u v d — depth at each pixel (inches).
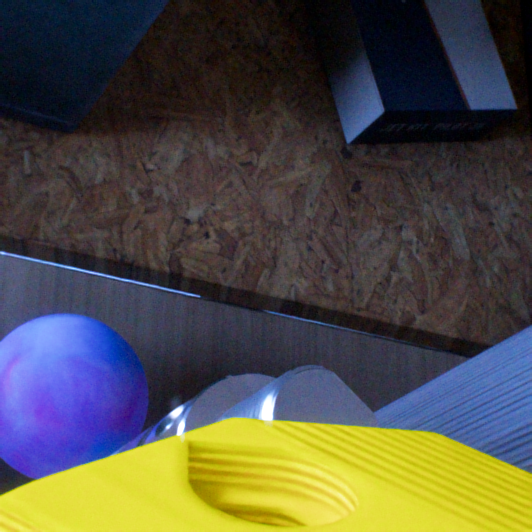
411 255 18.54
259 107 18.32
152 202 16.89
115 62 15.18
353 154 18.78
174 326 12.62
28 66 15.29
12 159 16.19
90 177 16.61
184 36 18.19
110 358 10.61
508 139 20.36
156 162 17.16
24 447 10.45
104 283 12.45
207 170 17.49
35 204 16.09
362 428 2.01
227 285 16.95
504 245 19.45
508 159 20.19
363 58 18.29
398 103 18.13
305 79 18.91
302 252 17.68
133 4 14.19
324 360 13.27
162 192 17.02
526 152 20.43
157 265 16.56
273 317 13.19
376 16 18.59
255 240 17.40
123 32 14.65
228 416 7.17
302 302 17.39
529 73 21.22
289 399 6.69
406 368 13.71
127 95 17.36
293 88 18.74
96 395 10.42
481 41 19.40
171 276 16.69
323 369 6.87
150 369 12.32
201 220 17.13
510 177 20.06
